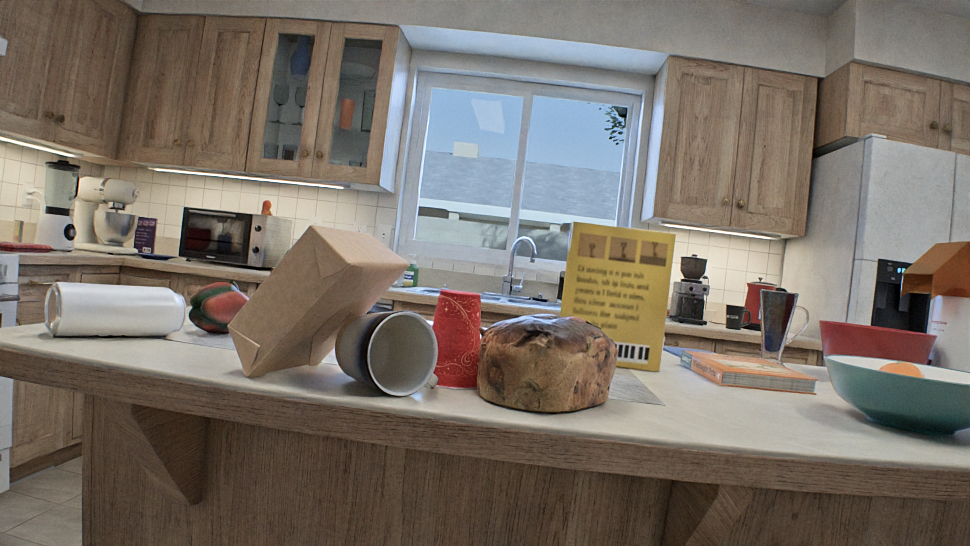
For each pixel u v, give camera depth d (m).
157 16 2.972
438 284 3.254
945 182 2.362
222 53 2.964
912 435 0.732
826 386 1.125
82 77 2.633
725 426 0.694
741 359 1.180
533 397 0.654
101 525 0.878
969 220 2.361
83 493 0.878
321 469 0.863
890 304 2.481
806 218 2.950
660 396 0.845
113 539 0.877
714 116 2.889
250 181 3.290
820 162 2.845
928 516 0.835
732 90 2.882
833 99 2.737
